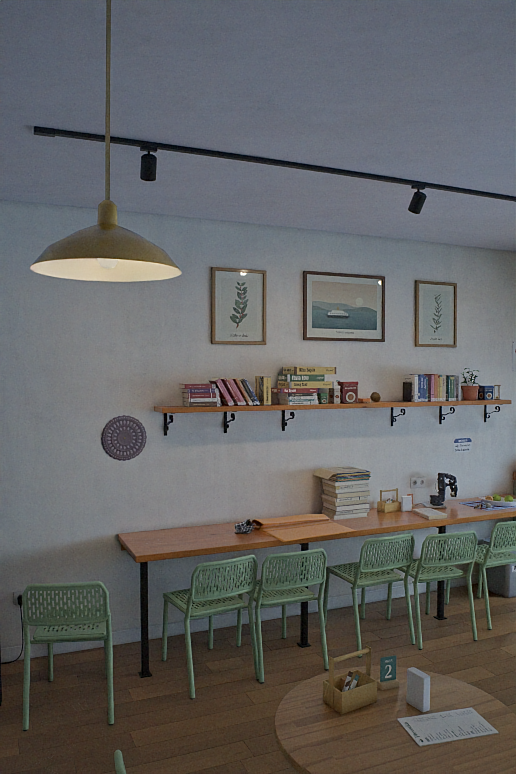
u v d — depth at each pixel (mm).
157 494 4255
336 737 1829
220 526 4354
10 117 2543
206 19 1828
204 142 2850
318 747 1779
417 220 4334
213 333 4350
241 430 4481
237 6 1760
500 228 4550
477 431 5335
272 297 4543
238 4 1750
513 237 4854
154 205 3957
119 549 4164
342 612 4747
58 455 3992
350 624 4519
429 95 2339
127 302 4133
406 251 4989
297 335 4632
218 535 4116
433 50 2001
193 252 4299
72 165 3164
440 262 5125
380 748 1772
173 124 2636
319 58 2064
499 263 5374
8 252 3834
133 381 4166
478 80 2208
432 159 3065
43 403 3946
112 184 3499
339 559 4837
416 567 4416
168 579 4304
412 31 1887
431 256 5087
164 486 4272
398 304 4974
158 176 3357
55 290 3952
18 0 1717
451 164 3136
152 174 2854
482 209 4015
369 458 4913
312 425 4705
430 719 1915
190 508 4350
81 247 1450
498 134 2721
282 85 2268
